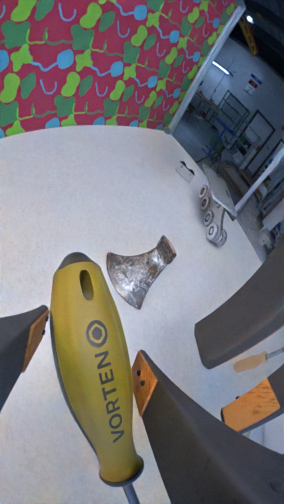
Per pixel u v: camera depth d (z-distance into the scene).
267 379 0.065
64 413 0.213
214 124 6.679
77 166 0.460
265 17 1.813
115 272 0.359
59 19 0.226
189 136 4.066
